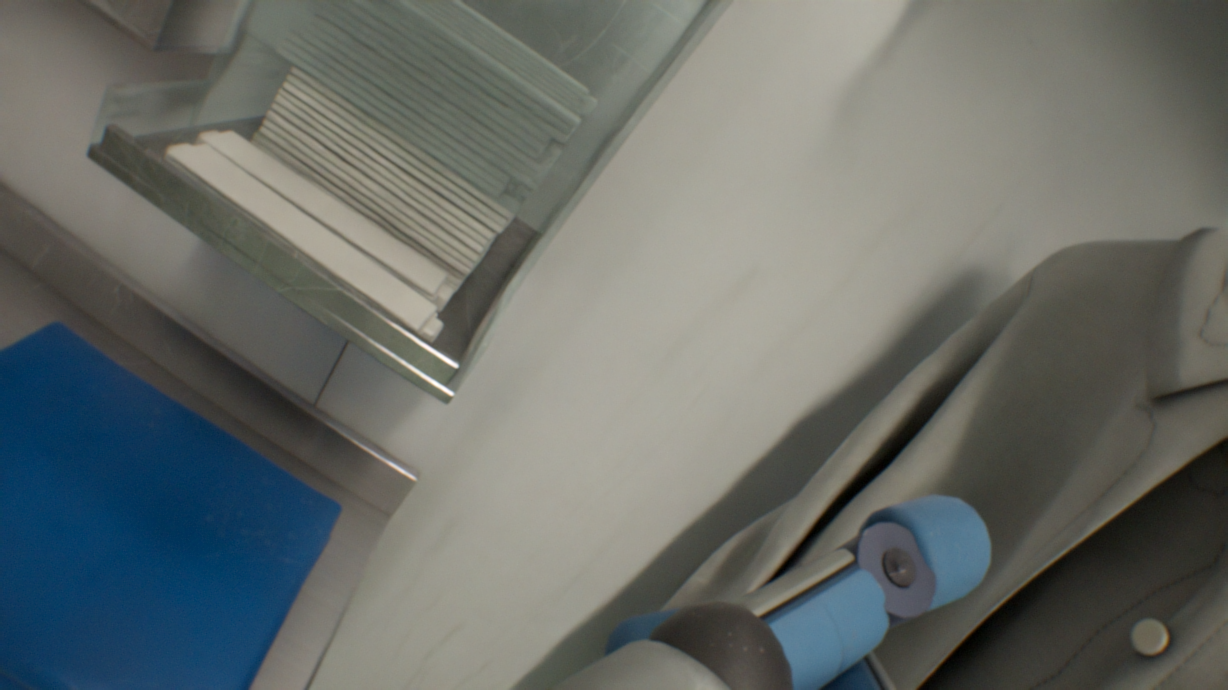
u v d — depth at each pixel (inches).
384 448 21.20
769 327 18.76
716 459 20.90
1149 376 9.13
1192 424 8.06
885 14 14.69
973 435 13.31
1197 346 8.56
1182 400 8.48
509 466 21.29
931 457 13.69
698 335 18.95
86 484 12.62
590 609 24.37
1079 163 16.00
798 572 2.79
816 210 17.15
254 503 15.84
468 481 21.65
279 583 14.50
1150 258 11.19
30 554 10.60
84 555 11.43
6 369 13.07
